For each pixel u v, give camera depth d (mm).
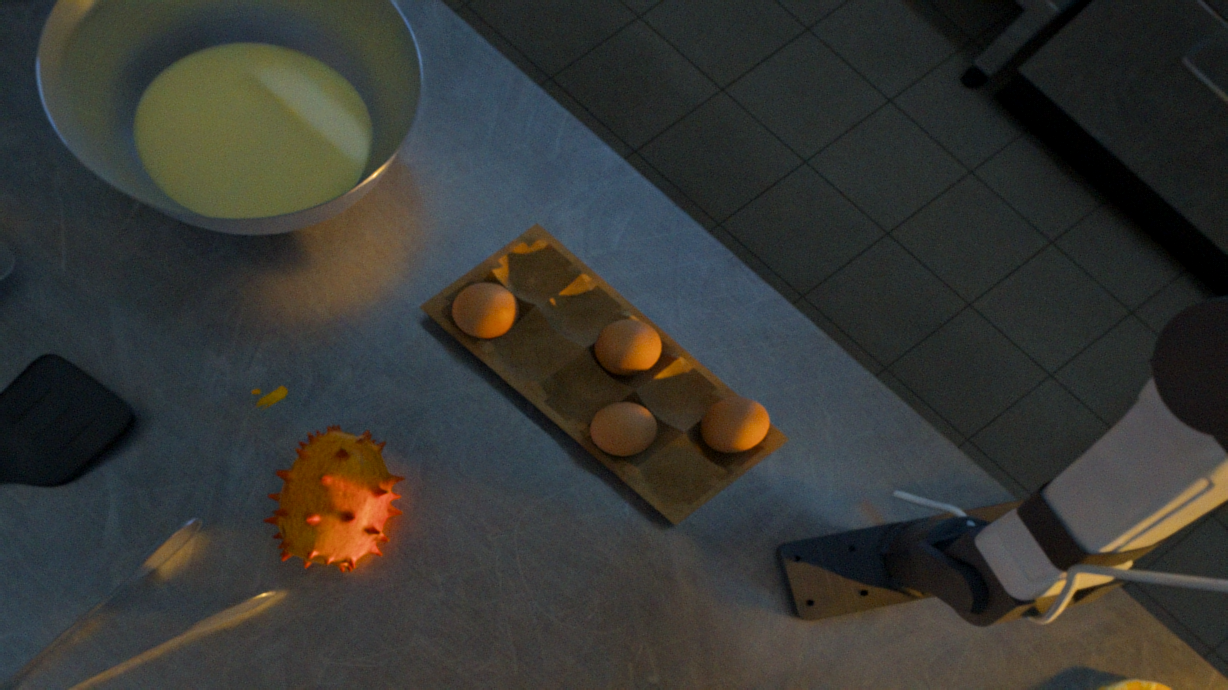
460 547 704
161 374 693
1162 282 1731
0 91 694
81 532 683
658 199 730
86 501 684
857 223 1690
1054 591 566
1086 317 1716
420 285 712
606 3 1674
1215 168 1488
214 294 699
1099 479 483
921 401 1683
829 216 1687
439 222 715
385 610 697
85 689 678
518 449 711
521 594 706
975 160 1714
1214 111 1416
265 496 695
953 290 1698
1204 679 745
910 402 1681
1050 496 523
